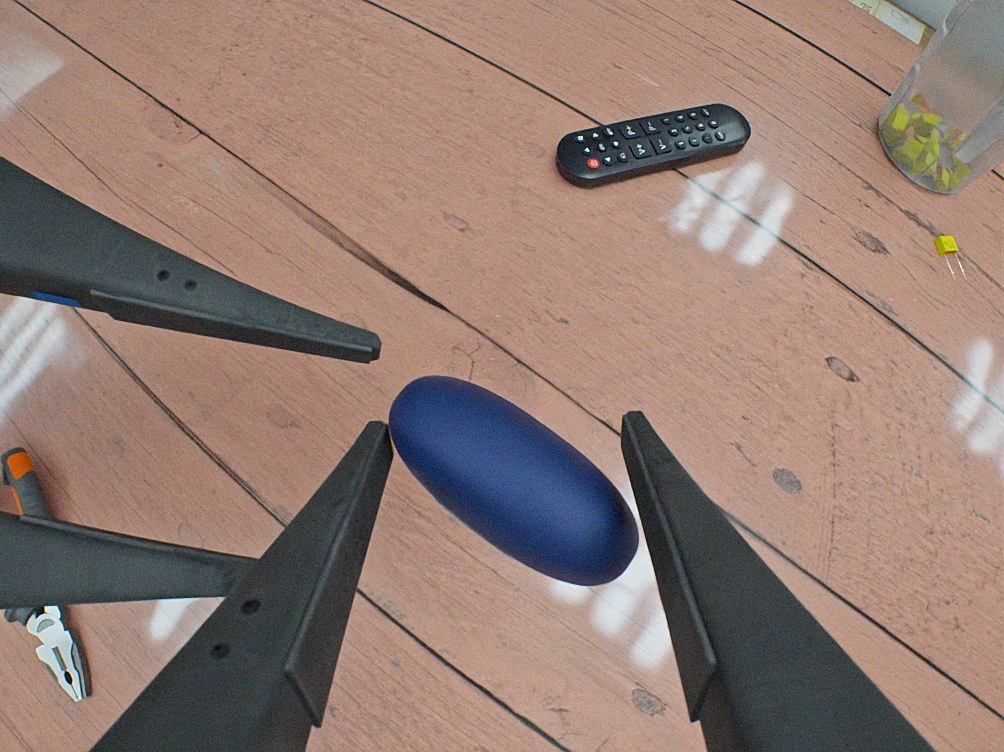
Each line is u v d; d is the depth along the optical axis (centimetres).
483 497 10.3
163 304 11.0
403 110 47.0
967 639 33.9
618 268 42.5
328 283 41.3
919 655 33.6
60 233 10.5
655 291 42.0
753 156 46.8
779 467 37.9
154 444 36.9
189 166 44.6
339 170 44.7
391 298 41.1
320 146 45.5
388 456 12.1
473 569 35.1
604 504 10.3
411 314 40.7
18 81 48.6
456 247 42.6
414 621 34.0
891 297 42.8
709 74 49.9
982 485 37.7
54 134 46.0
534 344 40.2
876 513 36.9
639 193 44.9
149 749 5.2
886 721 5.0
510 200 44.2
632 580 35.2
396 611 34.1
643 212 44.3
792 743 5.0
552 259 42.5
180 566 9.6
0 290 10.9
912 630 34.2
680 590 7.5
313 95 47.4
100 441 36.7
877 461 38.2
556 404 38.9
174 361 38.9
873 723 5.0
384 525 35.8
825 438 38.6
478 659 33.3
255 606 7.2
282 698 6.3
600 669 33.3
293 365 39.1
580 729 32.1
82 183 44.0
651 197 44.8
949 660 33.4
